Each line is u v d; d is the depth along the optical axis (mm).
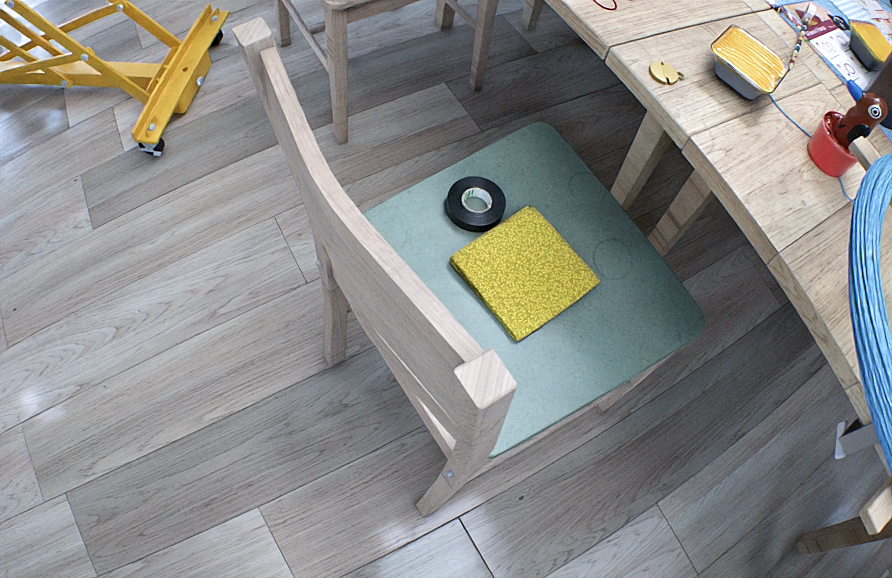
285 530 1119
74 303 1270
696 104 641
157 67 1468
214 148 1469
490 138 1538
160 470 1141
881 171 419
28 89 1537
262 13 1693
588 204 932
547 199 929
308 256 1363
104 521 1081
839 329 536
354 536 1127
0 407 1148
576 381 813
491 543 1140
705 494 1202
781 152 627
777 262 574
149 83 1475
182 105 1448
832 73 712
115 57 1597
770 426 1274
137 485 1122
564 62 1683
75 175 1413
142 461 1144
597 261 891
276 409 1218
